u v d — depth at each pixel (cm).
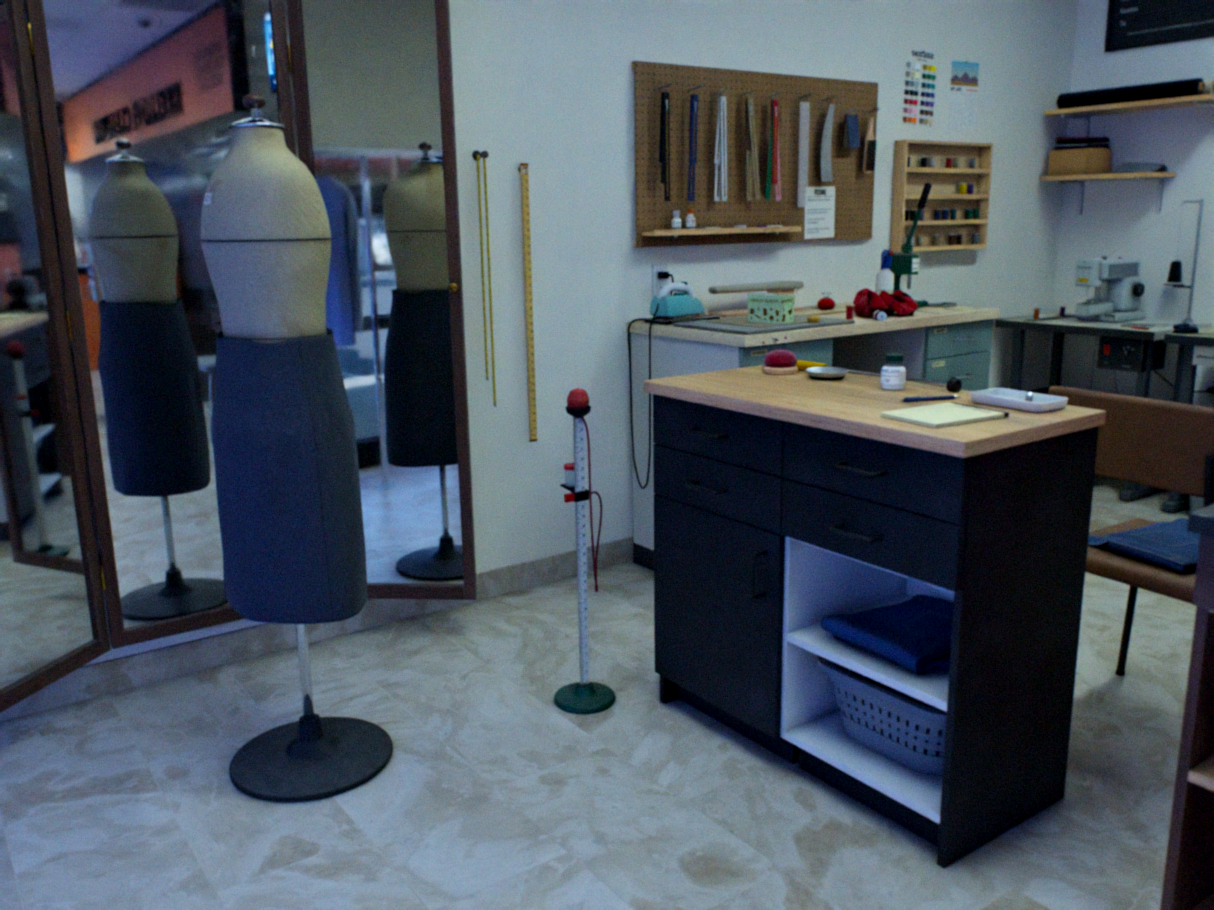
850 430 200.0
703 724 260.6
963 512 184.6
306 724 242.1
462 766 242.5
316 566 217.0
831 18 397.3
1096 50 483.3
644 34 348.7
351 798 229.9
